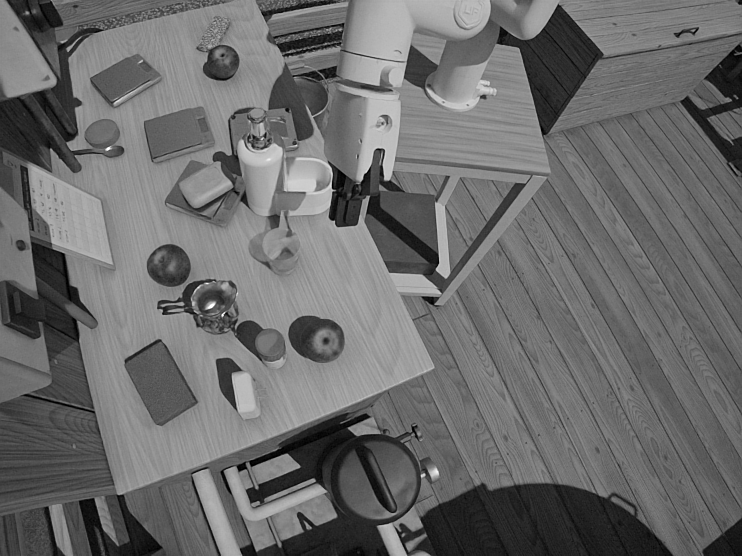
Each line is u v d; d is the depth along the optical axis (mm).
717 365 1767
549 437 1556
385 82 458
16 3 468
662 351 1758
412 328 749
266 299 735
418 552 1176
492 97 978
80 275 705
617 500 1488
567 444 1553
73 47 906
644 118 2335
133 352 669
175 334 691
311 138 878
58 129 814
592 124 2239
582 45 1701
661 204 2088
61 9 1187
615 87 1929
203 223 774
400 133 896
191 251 750
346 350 719
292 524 1303
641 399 1659
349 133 492
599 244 1928
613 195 2059
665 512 1488
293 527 1300
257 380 681
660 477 1540
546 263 1849
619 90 1973
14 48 488
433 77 963
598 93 1920
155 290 714
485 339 1678
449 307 1710
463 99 930
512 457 1512
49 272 640
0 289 349
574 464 1526
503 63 1034
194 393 659
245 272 749
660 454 1577
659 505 1496
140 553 1233
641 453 1570
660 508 1492
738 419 1677
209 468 999
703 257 1995
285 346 639
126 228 750
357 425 1455
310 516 1320
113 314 688
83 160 793
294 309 735
